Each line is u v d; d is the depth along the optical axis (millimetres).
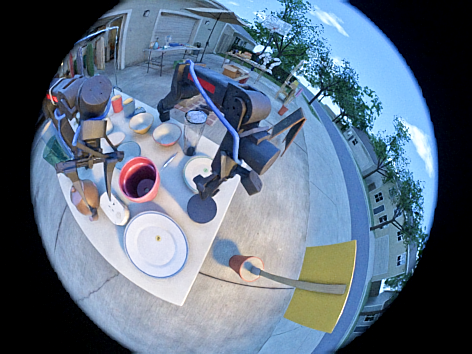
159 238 305
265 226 1317
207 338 342
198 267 324
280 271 1089
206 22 2301
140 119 441
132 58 1567
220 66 3680
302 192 1892
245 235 1176
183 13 1172
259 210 1387
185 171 456
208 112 1729
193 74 176
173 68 2273
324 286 237
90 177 249
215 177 267
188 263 318
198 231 390
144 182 369
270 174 1740
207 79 188
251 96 151
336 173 3339
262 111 176
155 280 233
